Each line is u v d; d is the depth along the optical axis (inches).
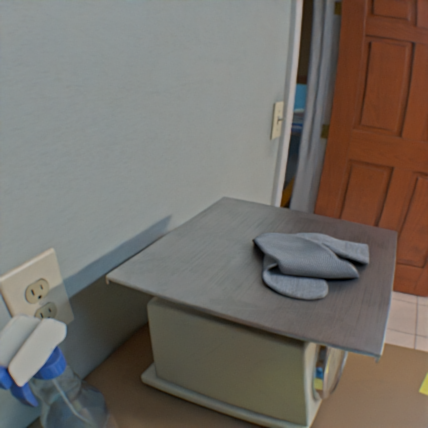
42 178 12.63
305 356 12.11
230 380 14.56
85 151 14.29
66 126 12.88
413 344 60.78
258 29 25.75
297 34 33.42
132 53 14.61
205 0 17.90
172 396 17.21
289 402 13.73
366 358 20.06
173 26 16.38
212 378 15.04
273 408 14.43
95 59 12.84
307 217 18.88
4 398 12.59
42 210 13.08
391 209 69.44
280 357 12.52
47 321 9.77
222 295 12.28
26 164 11.73
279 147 39.39
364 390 17.53
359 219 73.35
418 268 72.78
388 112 60.78
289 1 30.18
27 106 10.88
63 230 14.45
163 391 17.51
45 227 13.46
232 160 28.83
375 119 62.44
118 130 15.73
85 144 14.15
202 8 17.97
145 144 17.94
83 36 11.74
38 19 9.60
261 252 15.22
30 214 12.57
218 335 13.32
